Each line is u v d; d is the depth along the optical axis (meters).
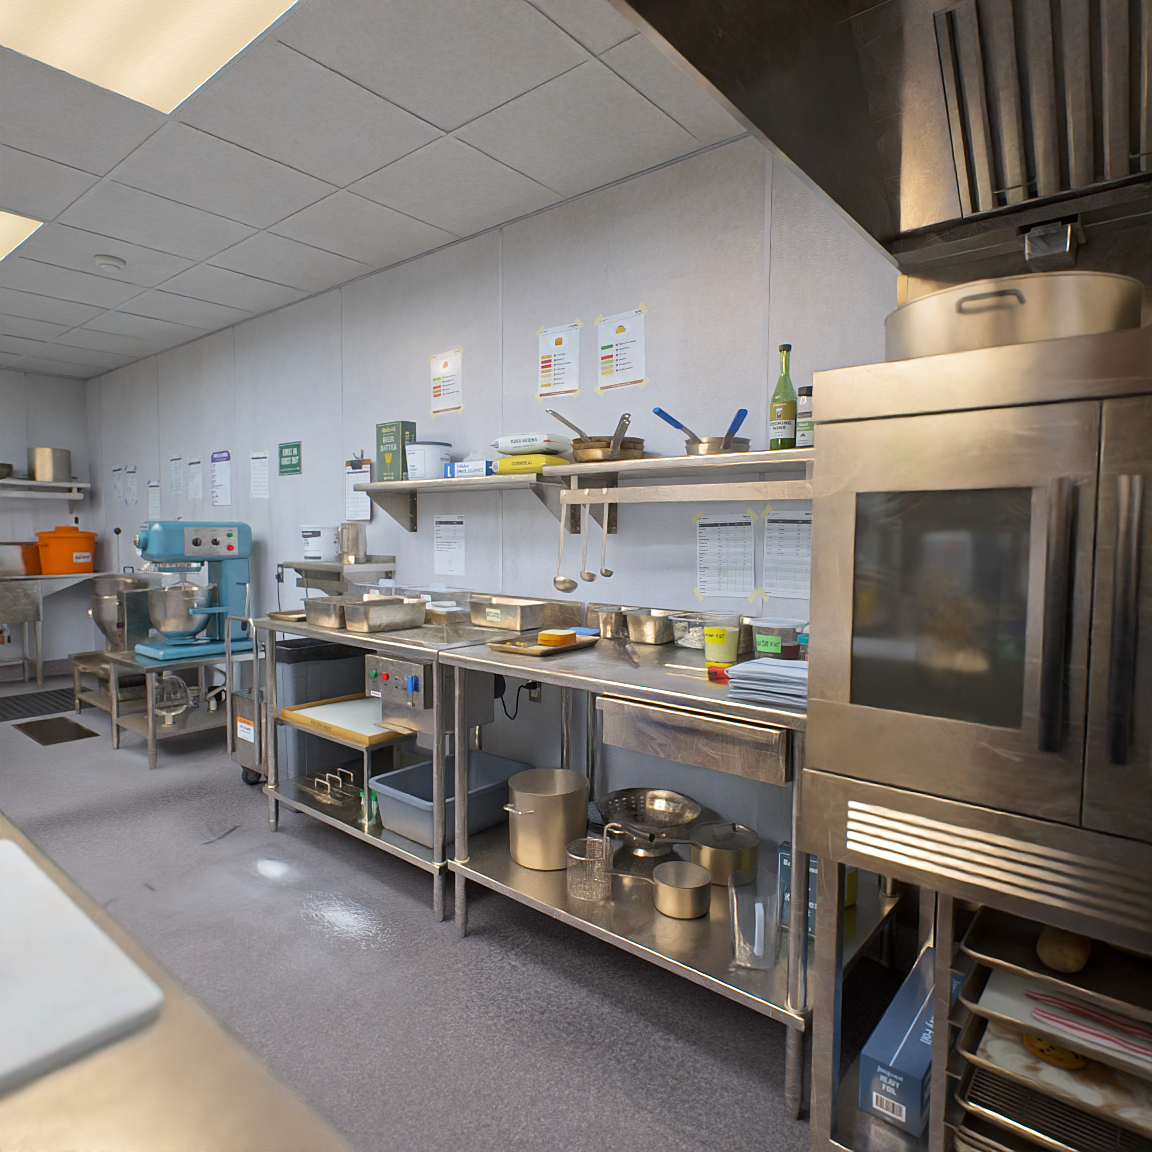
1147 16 1.432
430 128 2.346
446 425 3.389
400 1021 1.919
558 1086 1.699
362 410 3.809
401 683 2.458
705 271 2.498
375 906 2.502
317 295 4.030
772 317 2.350
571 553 2.934
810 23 1.490
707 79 1.194
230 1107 0.478
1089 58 1.520
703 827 2.292
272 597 4.492
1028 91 1.630
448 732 2.463
